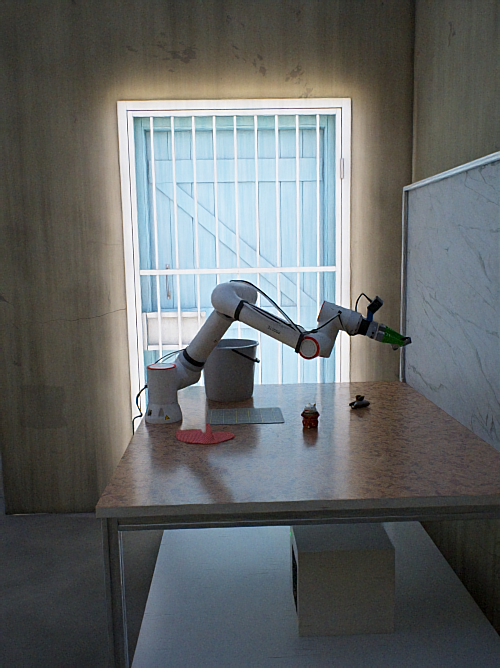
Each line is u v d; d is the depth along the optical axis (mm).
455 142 2416
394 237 3056
